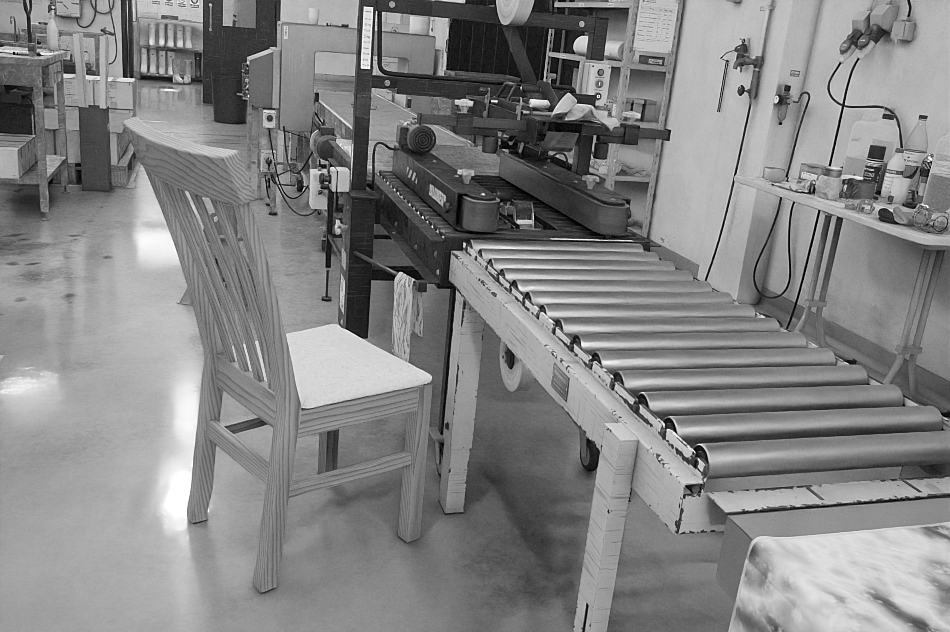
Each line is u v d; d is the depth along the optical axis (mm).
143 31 14395
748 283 4705
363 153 2950
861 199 3140
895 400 1512
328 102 5529
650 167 5626
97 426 2710
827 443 1276
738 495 1216
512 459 2760
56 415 2754
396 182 3003
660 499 1258
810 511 1188
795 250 4481
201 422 2196
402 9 2837
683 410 1390
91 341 3365
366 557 2184
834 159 4200
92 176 5885
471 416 2329
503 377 2732
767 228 4627
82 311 3672
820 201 3327
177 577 2037
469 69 9550
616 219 2448
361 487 2508
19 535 2134
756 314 1931
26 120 5400
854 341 4066
